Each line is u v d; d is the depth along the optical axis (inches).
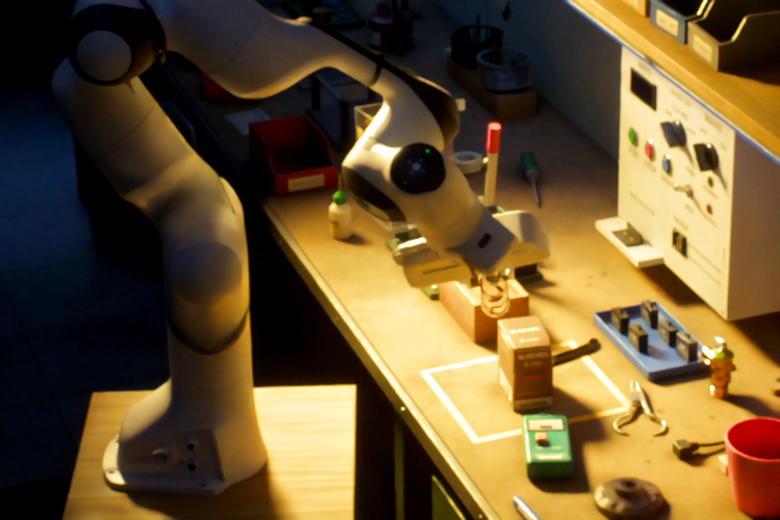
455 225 109.61
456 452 118.40
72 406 190.11
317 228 144.39
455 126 111.60
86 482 116.65
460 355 128.33
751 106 114.42
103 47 103.81
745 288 127.35
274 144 154.54
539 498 114.17
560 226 144.43
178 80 169.01
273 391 125.34
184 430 115.22
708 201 127.57
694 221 129.75
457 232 110.10
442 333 130.84
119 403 124.25
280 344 200.07
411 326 131.69
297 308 185.20
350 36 177.74
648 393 124.13
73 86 107.73
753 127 112.68
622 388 124.66
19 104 253.97
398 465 130.48
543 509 113.21
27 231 222.54
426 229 109.57
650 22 126.10
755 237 126.29
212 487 115.35
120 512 113.95
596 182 150.89
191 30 105.90
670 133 129.47
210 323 112.61
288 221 145.41
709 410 122.36
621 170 138.77
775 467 110.45
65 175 235.31
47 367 196.52
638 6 127.52
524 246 112.89
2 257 217.10
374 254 140.75
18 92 257.41
